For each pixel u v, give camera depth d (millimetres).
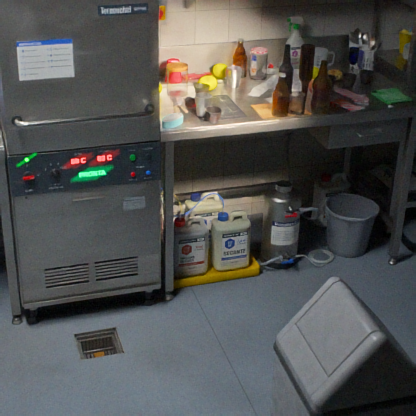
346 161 4597
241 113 3654
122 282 3684
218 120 3553
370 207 4302
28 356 3469
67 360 3452
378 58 4325
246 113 3663
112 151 3361
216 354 3515
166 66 4069
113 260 3924
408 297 3946
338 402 2293
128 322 3704
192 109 3682
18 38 3033
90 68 3170
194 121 3561
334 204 4342
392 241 4157
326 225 4525
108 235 3550
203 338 3613
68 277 3781
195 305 3838
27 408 3184
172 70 3767
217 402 3244
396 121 3809
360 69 4178
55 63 3118
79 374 3373
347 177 4627
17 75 3094
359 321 2321
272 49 4207
